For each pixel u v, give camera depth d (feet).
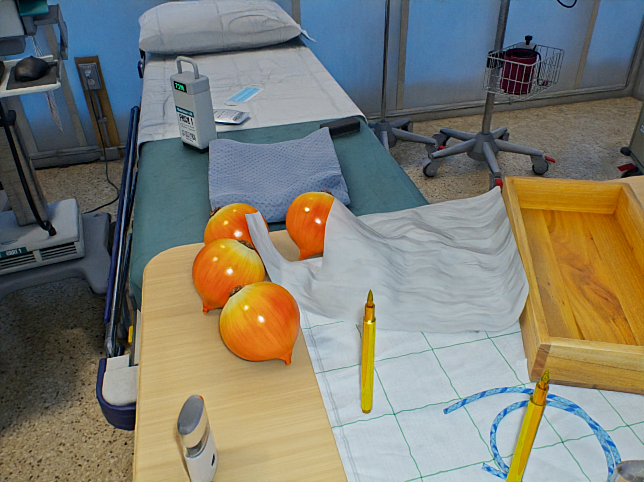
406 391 1.595
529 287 1.705
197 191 4.074
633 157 7.875
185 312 1.908
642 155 7.595
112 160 9.486
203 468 1.321
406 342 1.758
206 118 4.492
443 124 10.472
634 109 10.866
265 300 1.587
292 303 1.640
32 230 5.898
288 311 1.609
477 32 9.931
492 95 8.220
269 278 2.055
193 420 1.252
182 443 1.259
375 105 10.241
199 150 4.607
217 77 6.281
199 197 3.997
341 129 4.807
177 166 4.430
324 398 1.581
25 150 5.667
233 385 1.632
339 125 4.795
